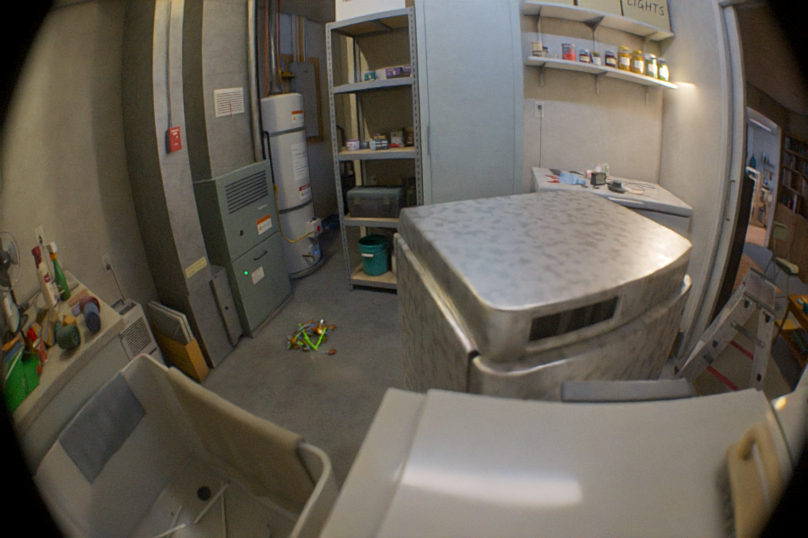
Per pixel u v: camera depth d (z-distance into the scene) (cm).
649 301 53.4
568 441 28.4
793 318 120.1
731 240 101.5
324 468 35.6
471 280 53.5
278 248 225.0
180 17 105.4
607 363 50.3
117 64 105.3
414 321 89.0
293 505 47.6
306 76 306.1
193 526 43.7
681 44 117.9
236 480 56.9
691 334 136.8
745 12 68.1
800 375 65.1
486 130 170.9
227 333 182.7
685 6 95.9
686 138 139.8
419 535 21.7
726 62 75.3
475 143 175.7
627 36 157.7
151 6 86.2
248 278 194.5
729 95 81.9
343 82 402.2
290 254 269.3
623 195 150.6
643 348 54.0
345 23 174.7
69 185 91.0
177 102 123.2
